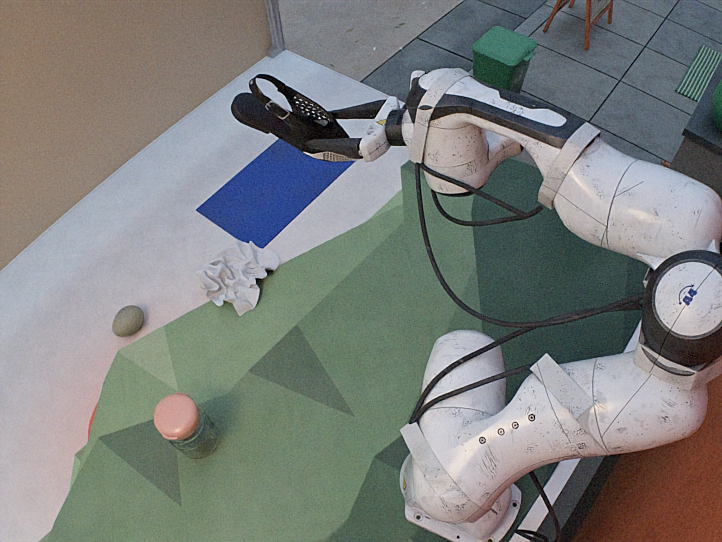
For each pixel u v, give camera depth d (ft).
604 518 4.223
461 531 3.068
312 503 3.224
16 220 4.146
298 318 3.904
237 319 3.918
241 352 3.779
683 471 3.106
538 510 3.146
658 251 1.849
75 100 4.047
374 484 3.273
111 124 4.467
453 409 2.205
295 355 3.753
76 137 4.241
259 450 3.410
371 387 3.610
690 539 2.358
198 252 4.246
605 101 9.188
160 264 4.202
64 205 4.490
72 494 3.265
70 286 4.129
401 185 4.521
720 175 6.828
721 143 6.529
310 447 3.411
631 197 1.854
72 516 3.187
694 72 9.610
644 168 1.883
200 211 4.452
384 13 10.810
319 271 4.107
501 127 2.128
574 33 10.313
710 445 2.919
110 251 4.292
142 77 4.468
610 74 9.597
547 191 2.090
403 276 4.054
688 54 9.971
